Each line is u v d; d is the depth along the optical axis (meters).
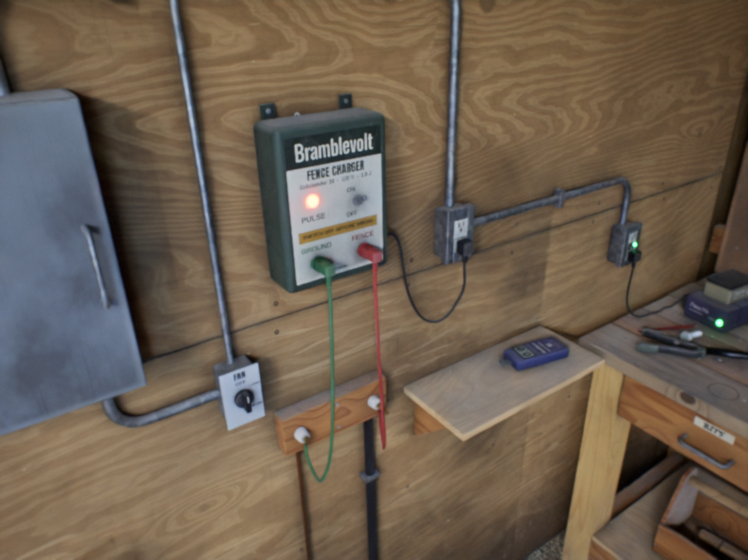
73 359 0.757
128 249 0.849
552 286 1.500
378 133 0.926
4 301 0.686
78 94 0.743
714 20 1.492
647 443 2.236
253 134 0.895
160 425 0.984
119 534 1.014
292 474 1.203
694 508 1.811
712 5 1.464
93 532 0.983
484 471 1.629
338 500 1.316
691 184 1.724
